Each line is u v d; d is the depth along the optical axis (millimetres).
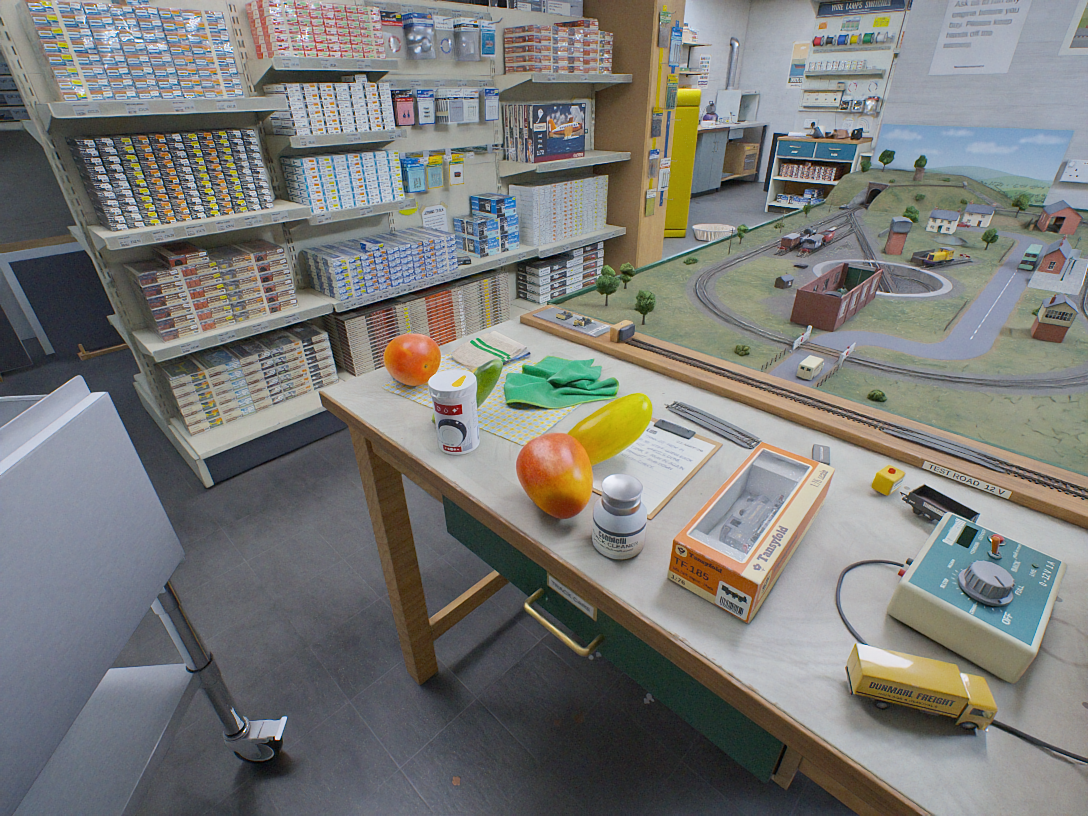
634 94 3110
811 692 484
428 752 1234
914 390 960
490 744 1248
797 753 505
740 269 1610
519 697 1344
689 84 7369
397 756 1227
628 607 566
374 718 1302
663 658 570
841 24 5651
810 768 515
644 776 1185
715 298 1391
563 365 1060
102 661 749
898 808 413
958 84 2430
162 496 2031
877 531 658
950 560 548
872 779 422
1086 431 840
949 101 2473
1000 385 968
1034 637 470
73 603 705
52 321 2985
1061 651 515
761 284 1485
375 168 2241
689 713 574
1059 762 430
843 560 619
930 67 2473
